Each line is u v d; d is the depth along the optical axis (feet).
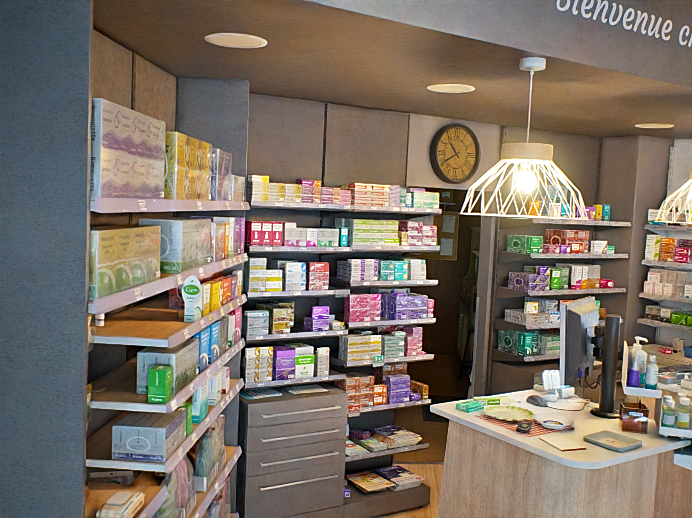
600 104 12.926
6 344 6.036
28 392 6.055
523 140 16.916
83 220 5.910
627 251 17.679
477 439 9.290
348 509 13.643
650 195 17.785
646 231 17.831
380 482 14.445
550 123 15.984
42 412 6.060
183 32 8.729
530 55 9.148
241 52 9.764
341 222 13.742
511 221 16.446
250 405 12.387
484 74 10.568
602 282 17.710
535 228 17.377
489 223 16.820
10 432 6.093
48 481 6.104
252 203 12.222
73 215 5.912
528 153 9.182
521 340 16.236
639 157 17.442
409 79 11.260
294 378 13.011
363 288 14.972
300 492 13.063
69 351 6.003
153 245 7.569
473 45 8.734
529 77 10.644
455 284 29.818
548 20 9.058
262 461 12.606
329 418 13.239
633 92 11.525
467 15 8.306
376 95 13.049
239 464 12.694
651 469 9.195
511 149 9.288
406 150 15.214
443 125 15.779
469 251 29.675
